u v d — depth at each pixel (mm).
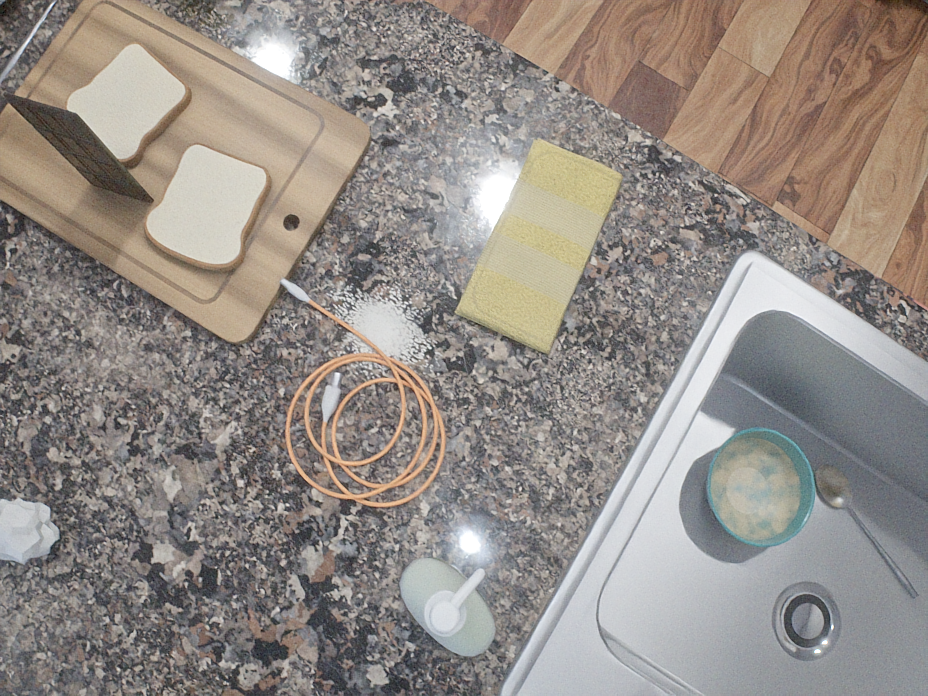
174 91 810
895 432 865
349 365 780
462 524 750
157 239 775
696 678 912
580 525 751
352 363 781
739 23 1918
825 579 938
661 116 1857
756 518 943
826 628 926
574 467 763
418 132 835
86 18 843
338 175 806
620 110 1858
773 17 1925
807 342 823
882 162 1845
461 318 793
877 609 931
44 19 860
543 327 781
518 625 731
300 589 734
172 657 718
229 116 819
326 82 847
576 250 801
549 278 793
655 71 1884
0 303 788
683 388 778
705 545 945
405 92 845
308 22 863
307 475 757
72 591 729
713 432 975
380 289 798
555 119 842
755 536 924
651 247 812
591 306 798
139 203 796
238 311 774
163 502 748
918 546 948
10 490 748
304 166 808
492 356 785
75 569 733
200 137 813
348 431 767
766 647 920
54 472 752
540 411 774
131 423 764
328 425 767
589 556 742
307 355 782
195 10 865
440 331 789
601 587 737
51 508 745
